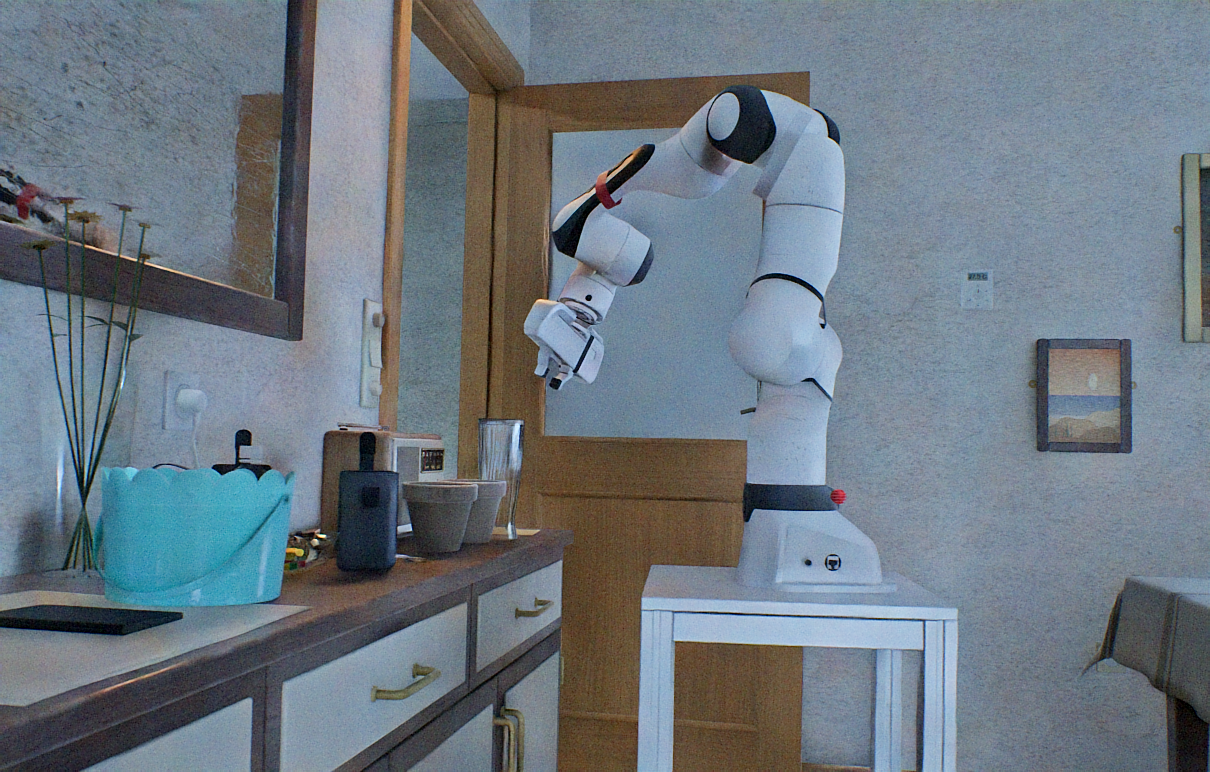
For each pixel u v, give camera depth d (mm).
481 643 1566
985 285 3289
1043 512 3239
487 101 3403
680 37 3532
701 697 3124
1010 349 3285
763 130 1570
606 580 3205
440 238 5099
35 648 806
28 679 699
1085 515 3217
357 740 1128
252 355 1828
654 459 3189
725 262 3195
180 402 1590
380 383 2310
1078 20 3307
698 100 3226
